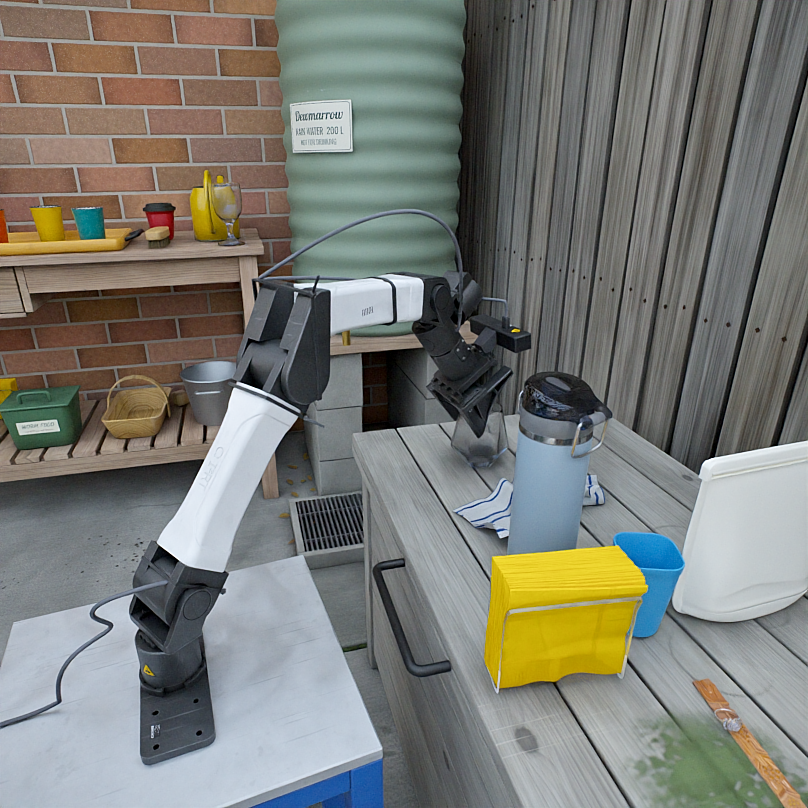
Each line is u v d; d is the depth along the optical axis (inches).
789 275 33.94
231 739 22.67
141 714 23.28
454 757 28.24
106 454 68.86
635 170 46.00
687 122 40.61
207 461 24.52
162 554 24.18
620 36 45.90
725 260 38.26
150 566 23.86
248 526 70.06
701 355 41.14
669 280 43.56
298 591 30.53
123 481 80.07
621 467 38.22
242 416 24.29
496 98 67.94
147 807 20.30
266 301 25.39
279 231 82.04
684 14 39.51
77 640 27.43
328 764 21.71
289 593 30.39
